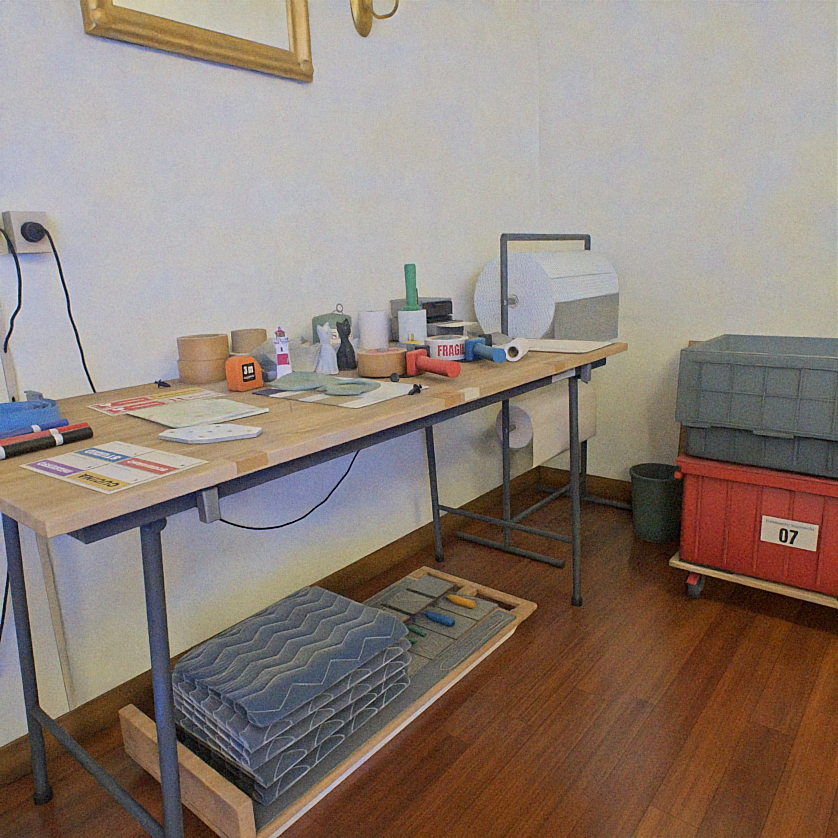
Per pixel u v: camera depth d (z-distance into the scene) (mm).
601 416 2720
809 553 1694
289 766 1202
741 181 2212
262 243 1671
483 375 1372
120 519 761
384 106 1951
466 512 2114
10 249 1117
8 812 1267
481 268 2438
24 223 1209
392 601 1830
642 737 1391
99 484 758
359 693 1341
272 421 1042
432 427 2125
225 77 1537
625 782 1275
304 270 1788
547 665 1650
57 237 1295
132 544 1493
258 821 1152
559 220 2659
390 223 2030
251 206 1633
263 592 1808
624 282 2541
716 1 2151
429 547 2360
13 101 1210
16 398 1266
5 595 1281
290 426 1004
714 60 2189
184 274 1515
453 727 1445
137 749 1314
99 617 1453
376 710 1396
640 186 2427
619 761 1328
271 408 1139
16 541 1190
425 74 2074
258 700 1196
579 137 2536
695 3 2190
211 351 1419
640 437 2630
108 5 1301
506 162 2485
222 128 1546
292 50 1653
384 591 1940
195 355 1411
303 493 1880
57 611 1373
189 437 936
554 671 1625
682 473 1859
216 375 1436
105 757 1401
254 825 1113
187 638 1636
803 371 1597
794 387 1614
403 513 2248
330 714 1285
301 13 1647
